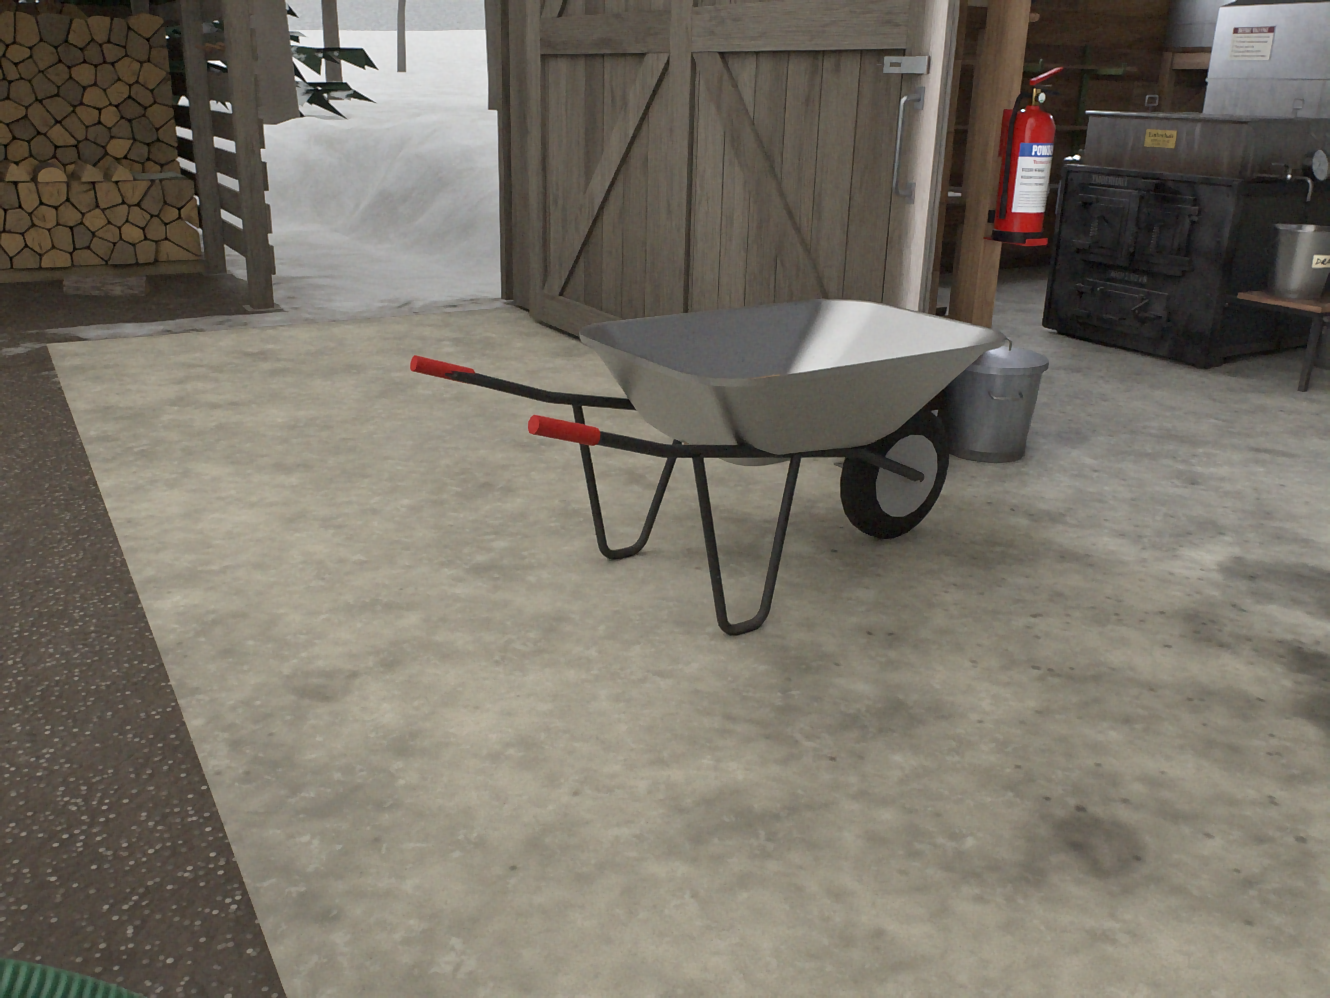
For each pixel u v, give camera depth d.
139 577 2.551
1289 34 5.038
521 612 2.429
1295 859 1.703
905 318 2.784
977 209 3.633
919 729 2.024
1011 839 1.733
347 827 1.722
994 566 2.725
